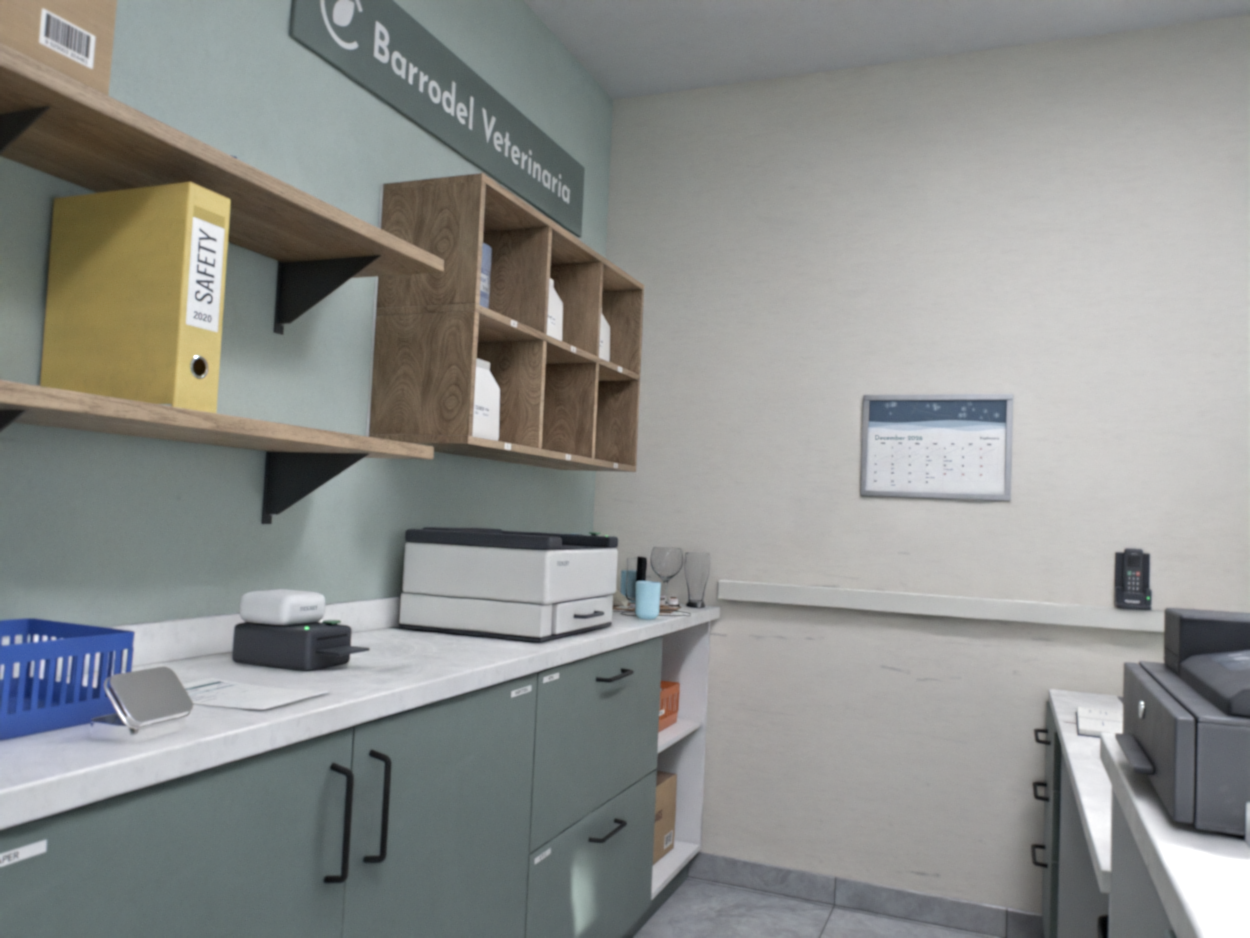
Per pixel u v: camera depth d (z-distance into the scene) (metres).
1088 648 2.763
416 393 2.118
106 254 1.383
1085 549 2.782
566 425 2.716
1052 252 2.865
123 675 1.121
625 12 2.849
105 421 1.291
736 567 3.171
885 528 2.998
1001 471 2.875
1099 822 1.491
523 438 2.388
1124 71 2.822
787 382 3.145
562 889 2.100
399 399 2.134
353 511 2.130
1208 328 2.699
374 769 1.457
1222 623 1.101
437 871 1.628
